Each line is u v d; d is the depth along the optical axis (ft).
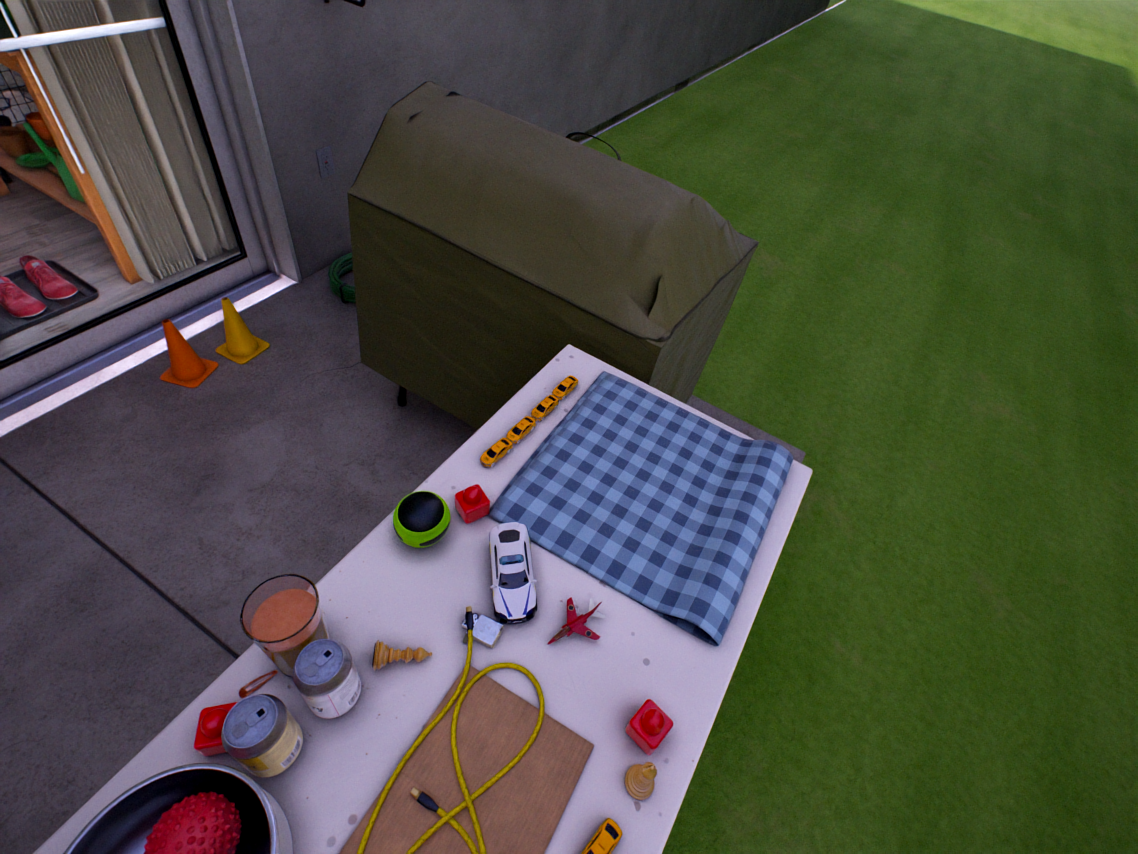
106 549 5.308
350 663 2.363
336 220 8.369
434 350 5.629
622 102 14.434
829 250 11.754
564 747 2.564
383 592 2.931
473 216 4.739
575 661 2.838
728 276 5.432
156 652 4.769
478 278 4.842
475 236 4.726
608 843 2.301
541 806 2.403
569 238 4.508
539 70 10.903
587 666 2.830
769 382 8.642
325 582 2.922
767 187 13.406
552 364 4.276
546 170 4.623
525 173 4.640
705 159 13.984
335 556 5.557
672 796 2.509
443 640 2.814
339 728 2.499
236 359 7.065
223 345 7.191
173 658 4.757
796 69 20.691
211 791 2.137
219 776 2.179
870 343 9.722
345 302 8.094
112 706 4.470
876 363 9.362
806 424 8.137
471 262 4.776
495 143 4.806
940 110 19.834
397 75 8.130
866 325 10.077
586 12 11.358
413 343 5.709
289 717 2.245
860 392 8.797
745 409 8.162
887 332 10.024
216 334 7.319
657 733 2.531
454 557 3.118
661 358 4.478
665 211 4.460
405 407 6.958
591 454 3.713
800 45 23.215
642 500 3.531
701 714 2.756
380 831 2.270
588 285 4.450
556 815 2.390
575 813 2.415
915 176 15.265
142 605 5.001
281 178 7.308
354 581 2.948
